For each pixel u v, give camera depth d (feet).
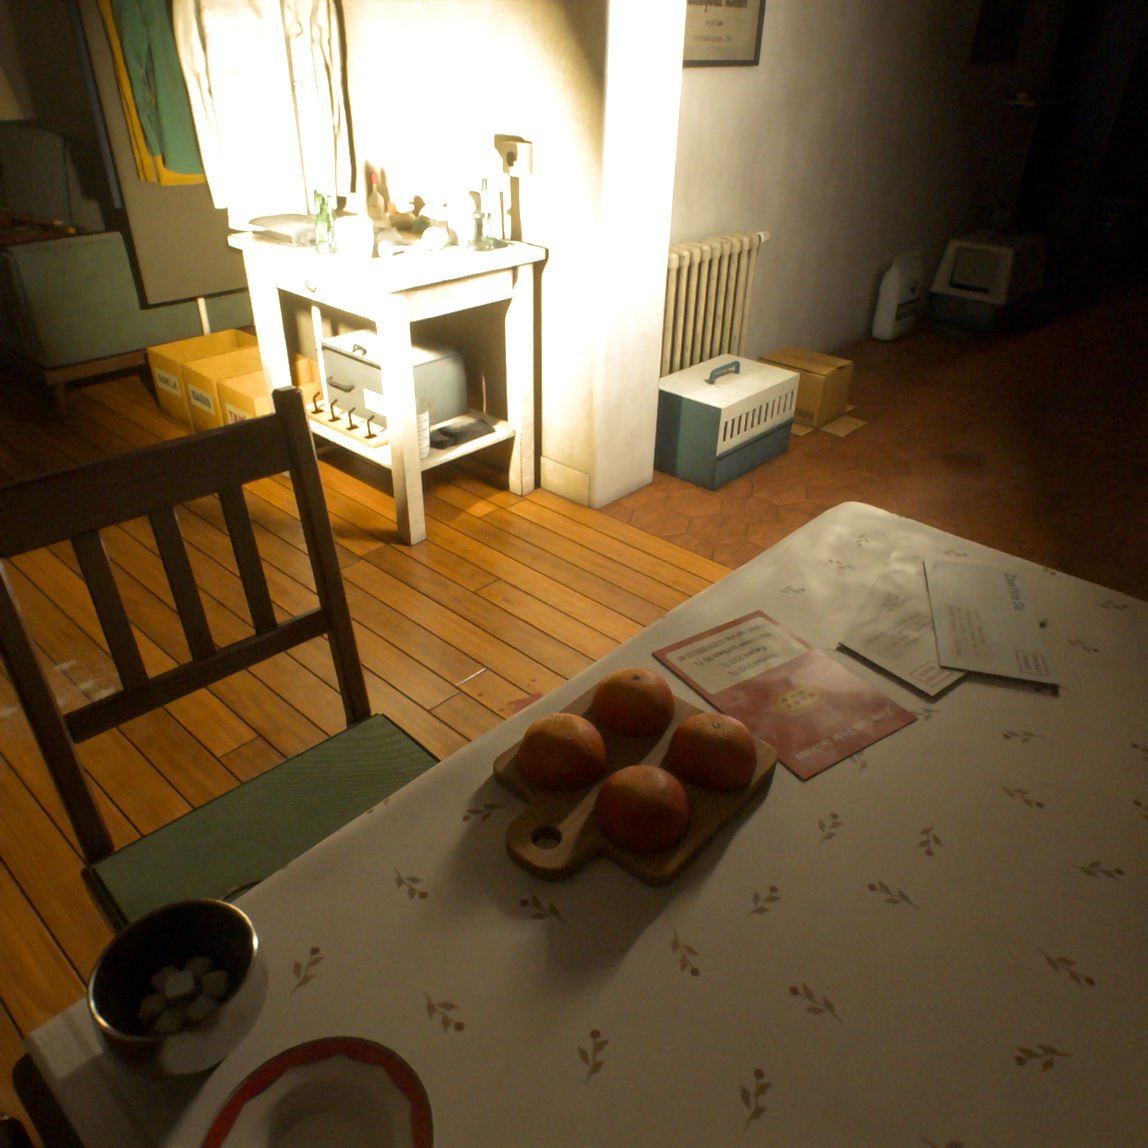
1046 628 3.111
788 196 11.395
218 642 7.054
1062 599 3.276
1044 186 21.752
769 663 2.890
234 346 11.575
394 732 3.914
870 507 3.843
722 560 8.317
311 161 9.051
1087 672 2.897
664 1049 1.791
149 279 10.005
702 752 2.334
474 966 1.940
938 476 10.014
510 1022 1.832
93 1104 1.674
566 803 2.292
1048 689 2.816
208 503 9.085
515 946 1.984
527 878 2.144
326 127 8.983
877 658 2.913
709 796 2.324
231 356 10.691
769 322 12.202
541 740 2.341
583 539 8.605
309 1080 1.563
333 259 7.607
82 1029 1.789
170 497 3.187
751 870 2.178
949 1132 1.666
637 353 8.689
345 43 9.046
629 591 7.826
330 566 3.702
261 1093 1.541
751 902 2.098
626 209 7.808
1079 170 21.187
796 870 2.181
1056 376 13.093
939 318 15.451
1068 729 2.653
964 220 15.962
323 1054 1.592
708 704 2.714
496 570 8.080
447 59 8.196
